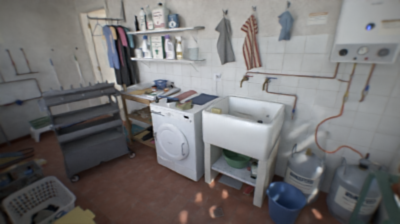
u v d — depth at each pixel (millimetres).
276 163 2027
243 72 1901
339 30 1205
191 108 1801
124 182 2049
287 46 1594
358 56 1188
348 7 1145
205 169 1943
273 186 1623
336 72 1405
